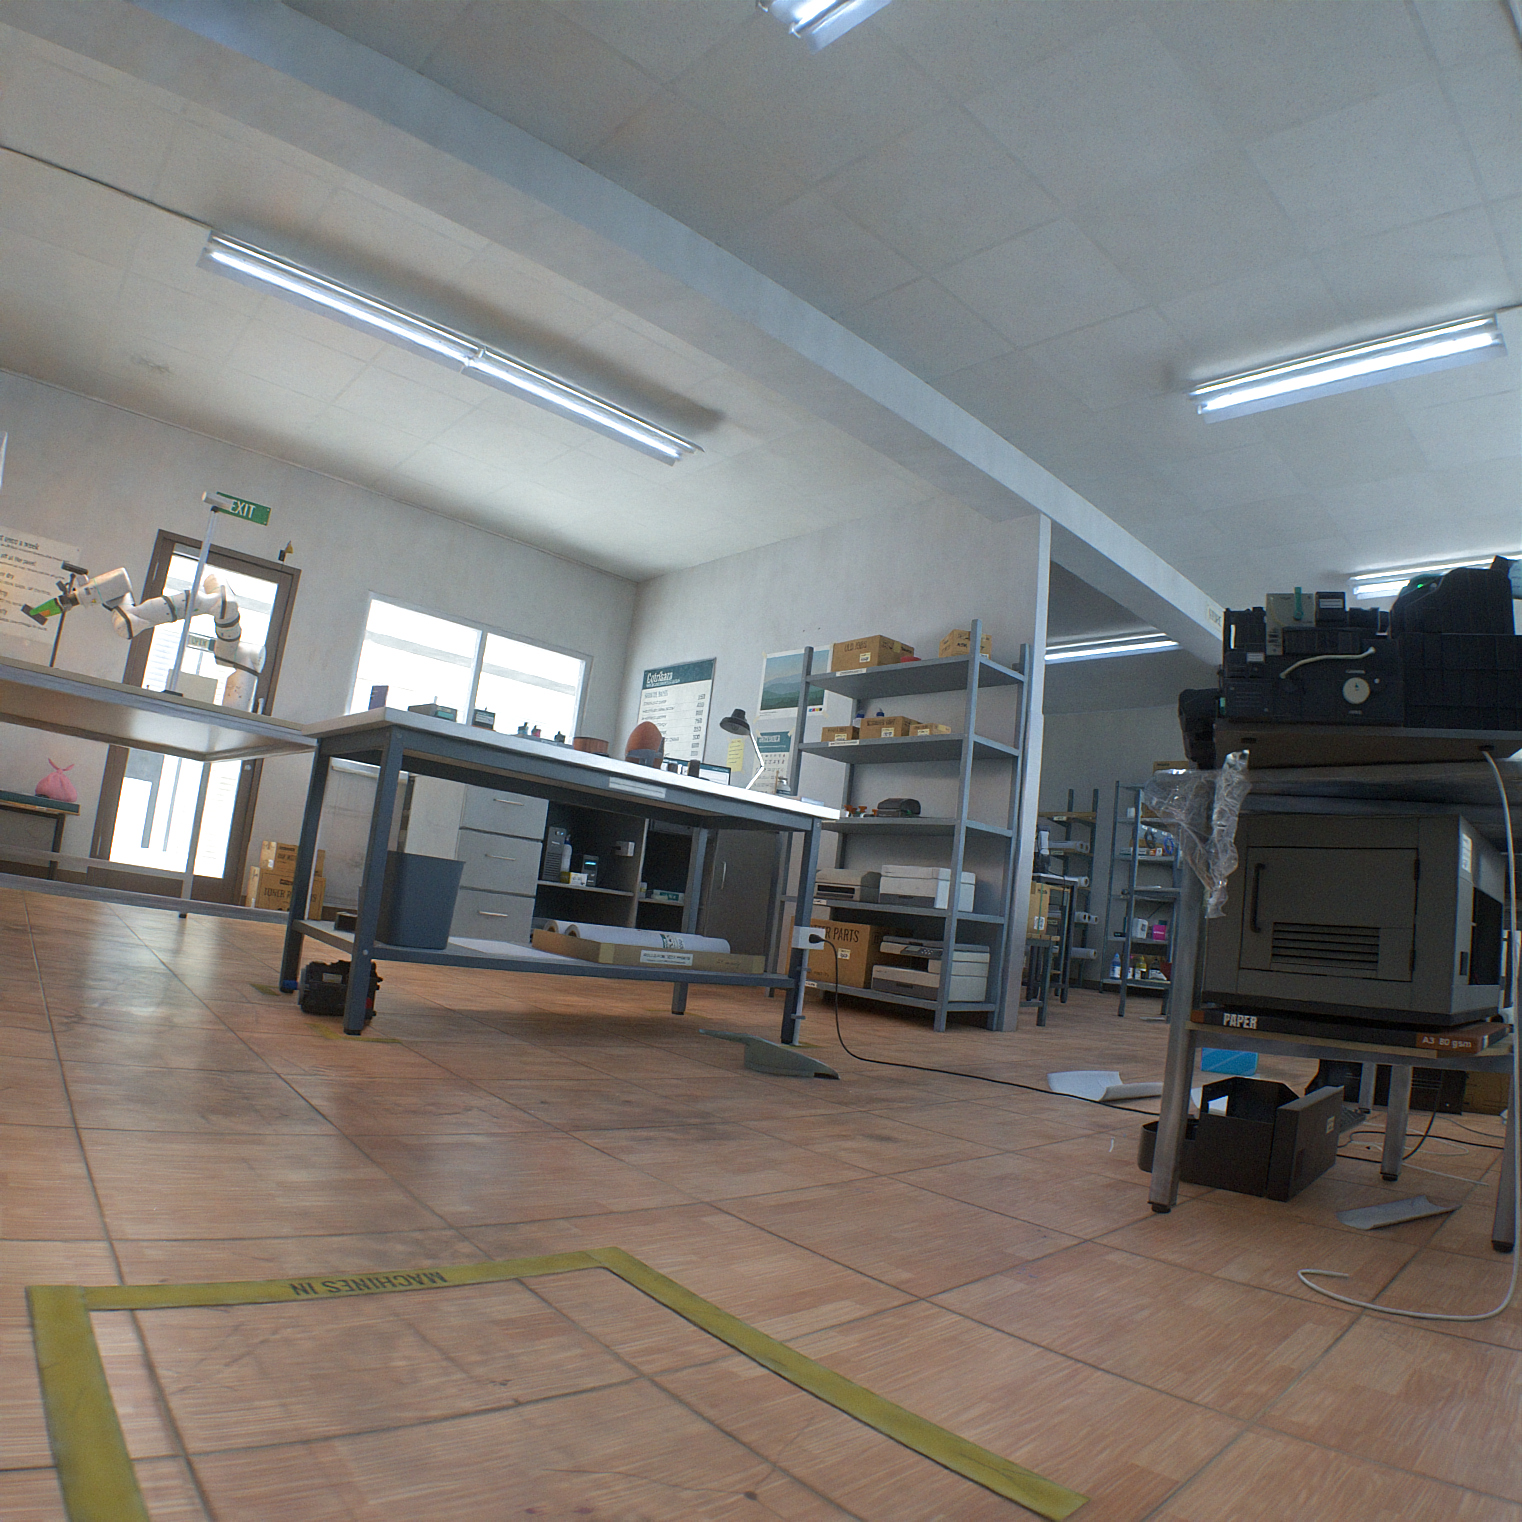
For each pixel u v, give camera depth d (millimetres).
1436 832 1223
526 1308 896
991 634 4756
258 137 2826
